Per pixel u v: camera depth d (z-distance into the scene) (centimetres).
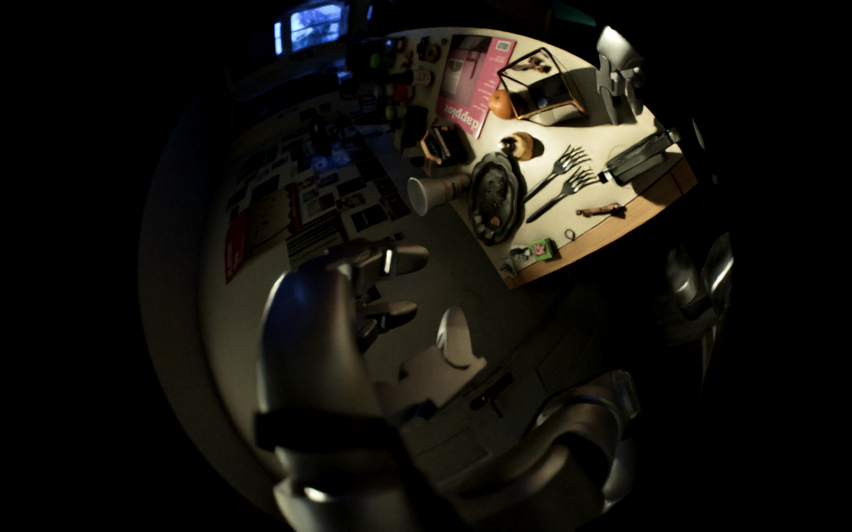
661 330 30.8
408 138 54.7
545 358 52.0
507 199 38.1
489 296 69.0
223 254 45.6
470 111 30.4
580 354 55.5
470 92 26.1
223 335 34.1
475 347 60.7
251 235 53.2
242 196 58.3
